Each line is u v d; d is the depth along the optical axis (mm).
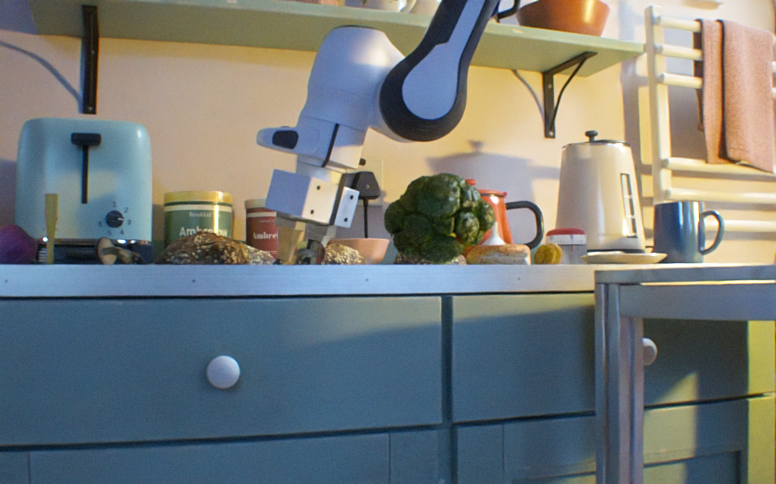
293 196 951
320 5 1236
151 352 848
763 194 1639
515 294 1017
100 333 832
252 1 1201
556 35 1374
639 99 1661
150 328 849
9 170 1253
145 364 845
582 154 1359
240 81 1387
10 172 1253
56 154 953
